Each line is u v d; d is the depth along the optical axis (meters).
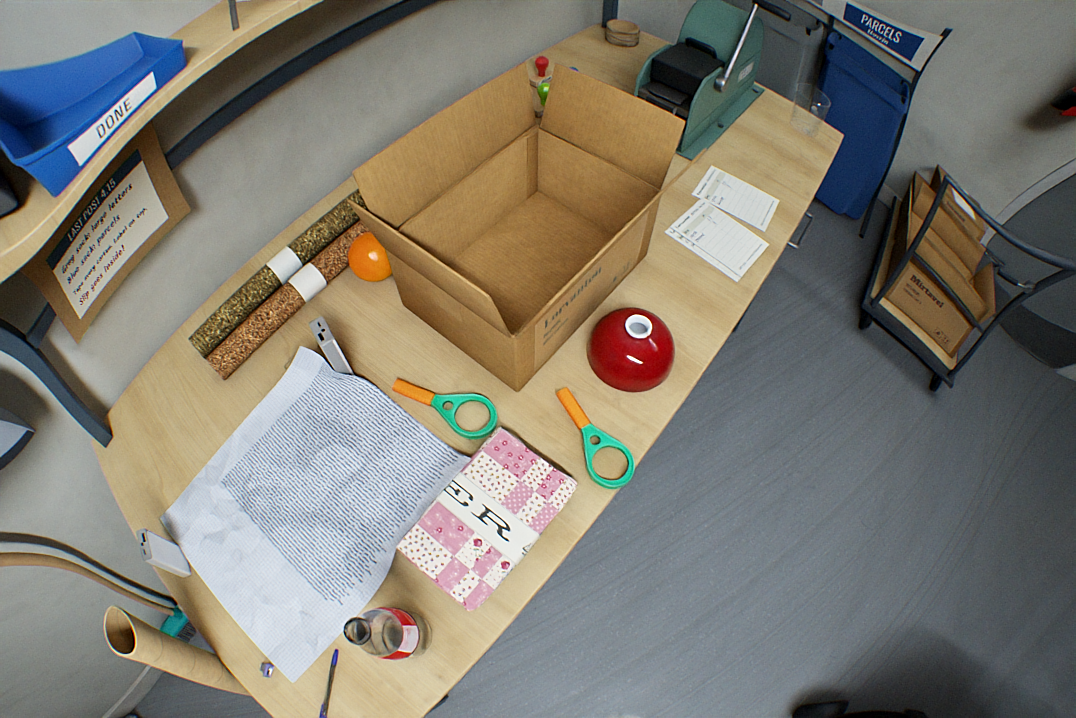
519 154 0.826
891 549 1.420
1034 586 1.244
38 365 0.480
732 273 0.851
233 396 0.761
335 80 0.824
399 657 0.500
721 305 0.822
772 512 1.524
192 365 0.789
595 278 0.732
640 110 0.698
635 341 0.721
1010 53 1.196
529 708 1.282
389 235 0.601
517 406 0.748
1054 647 1.160
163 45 0.336
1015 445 1.523
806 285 1.926
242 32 0.349
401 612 0.520
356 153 0.981
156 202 0.599
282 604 0.617
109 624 0.345
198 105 0.623
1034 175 1.335
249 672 0.566
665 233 0.893
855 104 1.593
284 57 0.702
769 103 1.105
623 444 0.706
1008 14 1.158
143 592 1.051
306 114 0.823
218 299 0.850
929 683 1.120
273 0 0.389
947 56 1.281
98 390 0.725
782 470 1.586
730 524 1.514
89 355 0.672
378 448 0.720
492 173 0.802
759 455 1.613
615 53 1.188
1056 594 1.233
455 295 0.637
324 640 0.597
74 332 0.551
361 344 0.799
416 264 0.640
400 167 0.663
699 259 0.866
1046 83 1.199
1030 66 1.193
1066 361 1.655
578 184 0.853
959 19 1.208
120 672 1.008
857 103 1.580
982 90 1.279
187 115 0.617
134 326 0.752
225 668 0.563
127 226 0.571
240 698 1.240
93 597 0.826
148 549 0.536
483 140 0.749
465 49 1.023
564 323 0.739
